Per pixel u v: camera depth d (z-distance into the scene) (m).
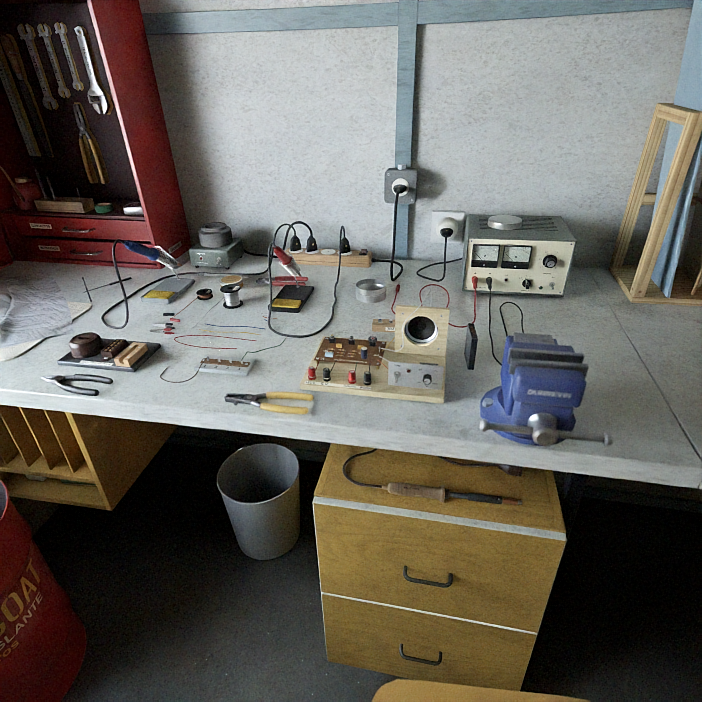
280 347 1.009
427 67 1.193
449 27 1.144
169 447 2.075
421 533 0.974
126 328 1.101
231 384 0.899
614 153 1.210
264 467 1.691
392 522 0.975
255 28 1.208
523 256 1.127
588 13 1.068
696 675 1.287
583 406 0.815
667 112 1.044
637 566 1.549
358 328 1.071
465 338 1.020
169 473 1.945
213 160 1.422
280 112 1.315
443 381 0.862
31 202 1.416
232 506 1.461
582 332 1.028
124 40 1.185
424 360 0.924
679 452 0.719
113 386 0.904
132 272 1.394
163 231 1.399
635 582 1.503
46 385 0.913
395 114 1.261
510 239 1.109
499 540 0.938
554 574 0.956
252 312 1.154
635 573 1.529
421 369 0.826
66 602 1.333
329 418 0.806
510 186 1.296
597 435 0.645
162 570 1.578
